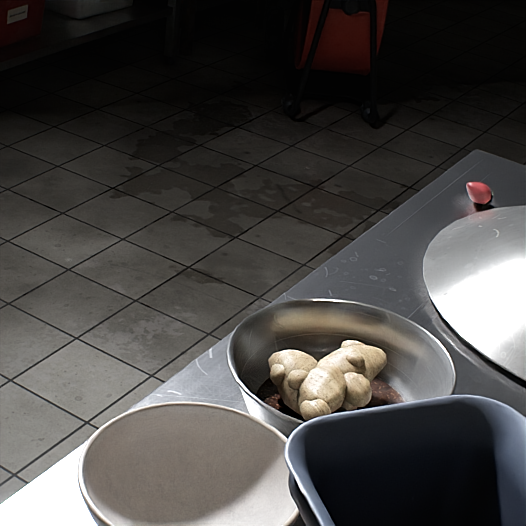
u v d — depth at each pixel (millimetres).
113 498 600
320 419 503
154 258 2511
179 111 3332
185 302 2356
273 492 610
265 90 3574
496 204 1063
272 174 2988
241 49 3937
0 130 3077
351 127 3361
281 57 3901
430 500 540
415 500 535
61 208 2685
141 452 626
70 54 3715
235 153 3089
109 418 1972
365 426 509
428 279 898
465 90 3807
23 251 2477
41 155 2951
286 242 2647
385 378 751
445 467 533
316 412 659
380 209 2864
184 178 2908
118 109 3300
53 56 3682
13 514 614
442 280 889
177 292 2389
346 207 2853
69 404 1996
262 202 2828
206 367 768
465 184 1097
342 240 2686
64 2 3377
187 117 3295
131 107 3324
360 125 3385
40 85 3424
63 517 617
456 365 802
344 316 759
